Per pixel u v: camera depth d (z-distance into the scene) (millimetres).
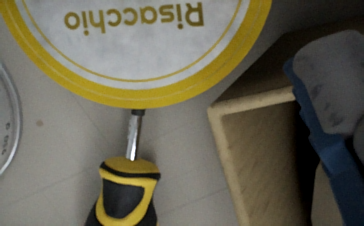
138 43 265
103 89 273
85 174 403
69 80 275
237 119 265
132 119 373
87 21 268
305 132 352
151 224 377
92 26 268
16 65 399
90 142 398
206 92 375
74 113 397
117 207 371
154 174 374
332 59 125
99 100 274
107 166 373
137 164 374
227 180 253
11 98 396
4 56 399
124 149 394
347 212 93
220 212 388
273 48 322
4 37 397
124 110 389
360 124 105
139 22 264
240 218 255
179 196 392
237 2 253
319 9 352
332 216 286
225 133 250
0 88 390
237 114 266
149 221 376
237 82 271
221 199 386
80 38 271
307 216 324
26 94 401
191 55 261
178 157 387
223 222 389
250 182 263
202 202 390
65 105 397
